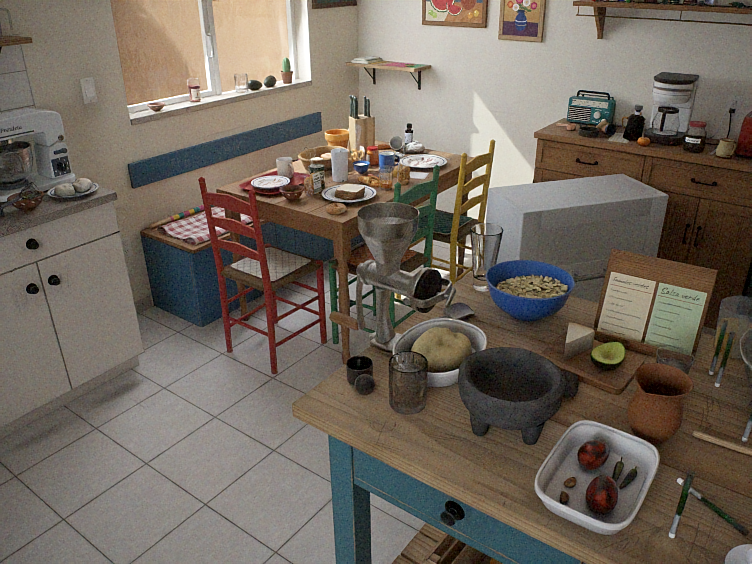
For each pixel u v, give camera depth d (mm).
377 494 1320
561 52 3591
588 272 2933
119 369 2930
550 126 3521
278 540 2085
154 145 3281
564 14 3501
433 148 4353
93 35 2856
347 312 2877
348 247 2744
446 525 1220
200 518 2169
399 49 4220
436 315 1634
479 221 3437
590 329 1442
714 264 3116
